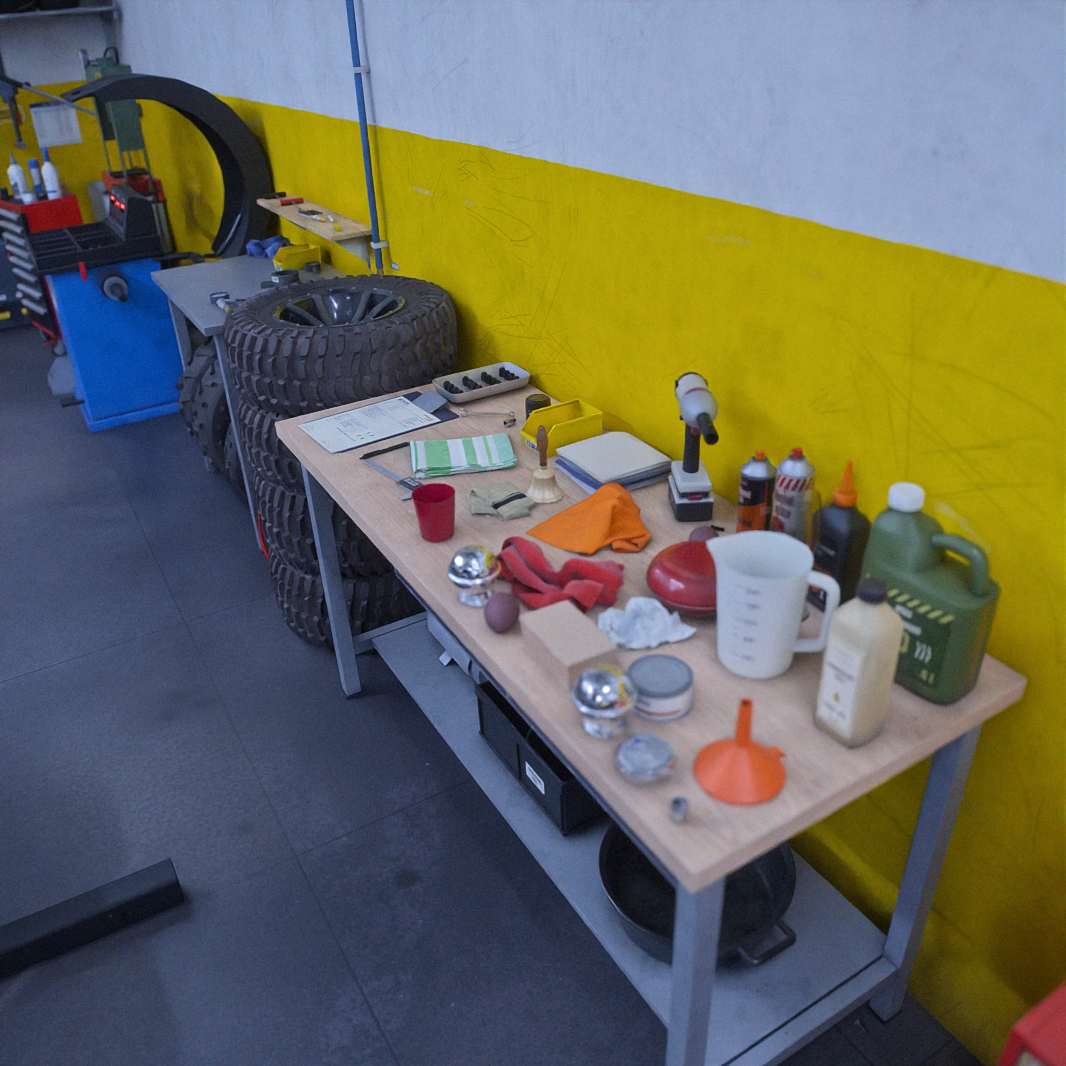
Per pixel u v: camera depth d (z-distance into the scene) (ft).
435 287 9.196
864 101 4.518
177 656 9.839
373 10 8.973
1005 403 4.344
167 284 11.688
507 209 7.861
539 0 6.587
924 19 4.102
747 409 5.969
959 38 3.987
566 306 7.501
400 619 9.553
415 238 9.674
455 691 8.282
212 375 11.823
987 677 4.653
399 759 8.400
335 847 7.541
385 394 8.379
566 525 6.126
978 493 4.625
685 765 4.223
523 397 8.085
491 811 7.825
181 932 6.862
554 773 6.603
